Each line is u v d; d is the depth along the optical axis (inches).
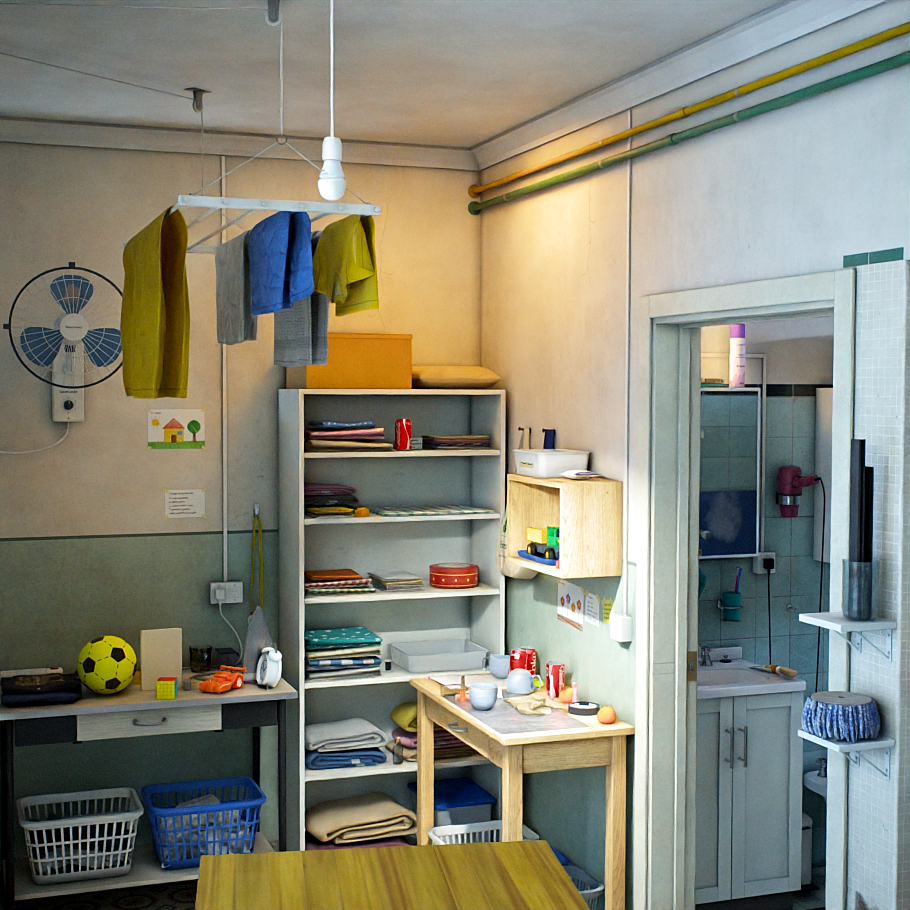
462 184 217.44
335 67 161.53
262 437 208.44
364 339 199.52
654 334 164.79
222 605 207.52
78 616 200.47
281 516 207.63
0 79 168.54
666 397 165.39
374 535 214.37
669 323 164.15
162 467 203.59
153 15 139.40
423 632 217.82
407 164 213.69
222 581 207.36
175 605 205.14
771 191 141.07
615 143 173.98
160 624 204.52
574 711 176.41
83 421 199.49
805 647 210.30
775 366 206.31
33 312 185.79
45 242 196.63
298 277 139.02
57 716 180.47
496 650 209.71
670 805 168.05
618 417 174.18
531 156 199.18
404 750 208.68
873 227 125.57
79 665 185.72
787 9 134.09
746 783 188.18
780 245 139.66
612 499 172.76
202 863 106.20
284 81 168.95
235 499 207.47
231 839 192.83
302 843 199.23
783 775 190.13
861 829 128.44
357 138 207.05
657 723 166.95
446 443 212.25
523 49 152.75
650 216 165.52
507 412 209.10
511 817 165.96
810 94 132.29
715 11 137.33
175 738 206.03
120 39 149.01
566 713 177.28
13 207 194.96
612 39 148.32
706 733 185.71
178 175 202.50
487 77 166.45
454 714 184.56
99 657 184.53
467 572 208.66
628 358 171.02
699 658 194.42
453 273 217.60
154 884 204.16
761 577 207.12
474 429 217.34
